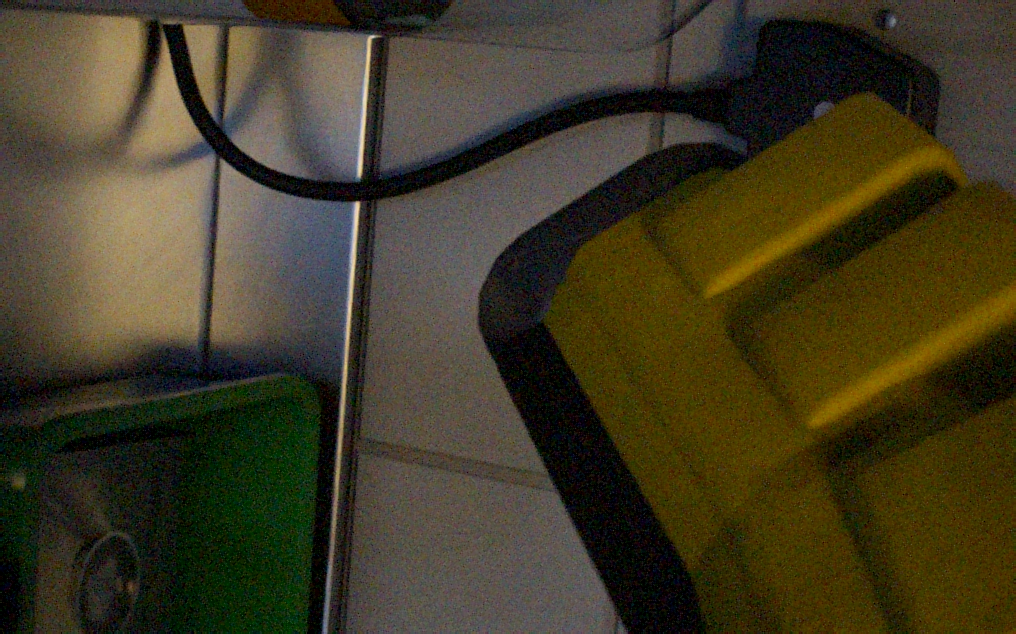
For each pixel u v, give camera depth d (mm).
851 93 479
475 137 574
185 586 607
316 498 606
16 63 532
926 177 66
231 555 598
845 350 59
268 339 611
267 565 592
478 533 582
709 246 68
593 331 70
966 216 61
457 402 583
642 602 57
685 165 76
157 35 584
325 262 598
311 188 578
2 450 485
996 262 58
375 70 588
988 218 60
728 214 70
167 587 595
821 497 54
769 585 53
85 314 571
